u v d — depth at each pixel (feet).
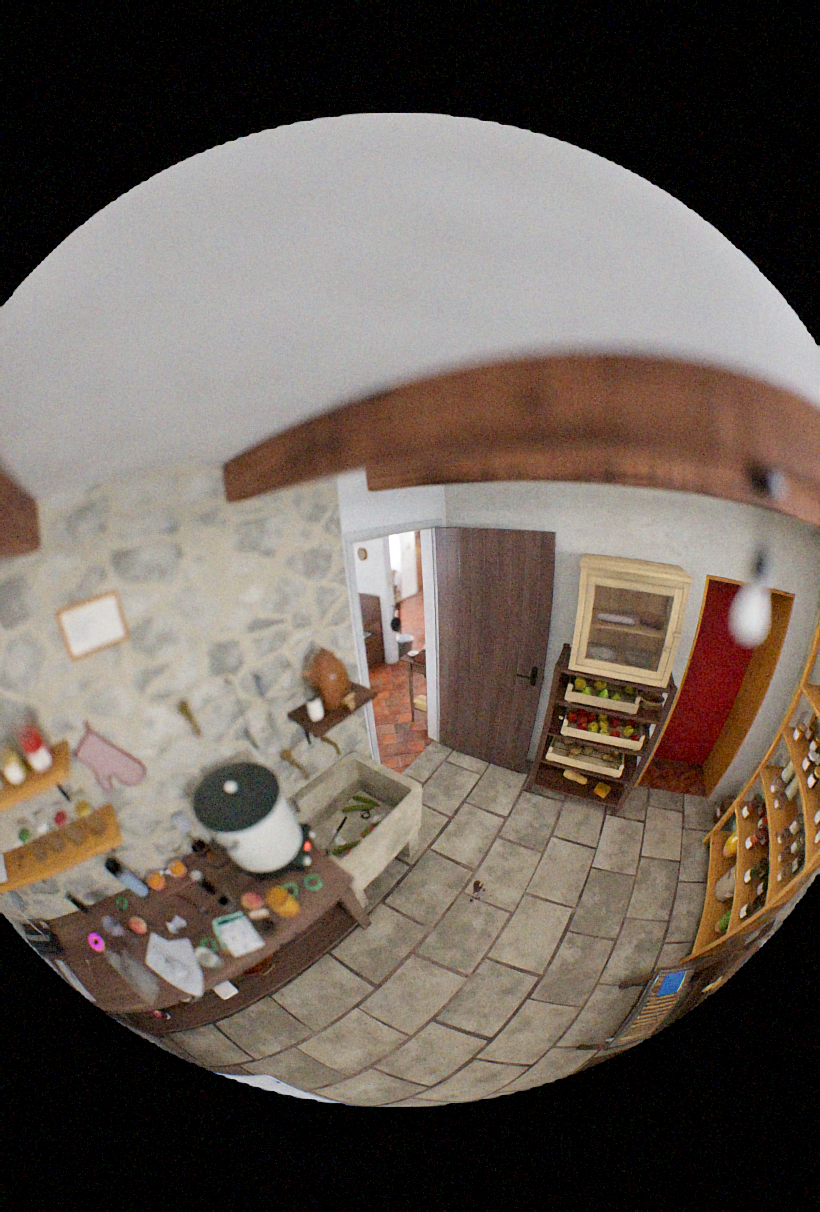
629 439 0.990
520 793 7.026
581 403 1.049
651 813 5.062
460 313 0.822
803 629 2.394
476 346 1.105
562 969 2.260
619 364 0.853
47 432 0.691
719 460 0.762
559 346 0.975
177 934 1.674
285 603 4.303
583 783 6.289
